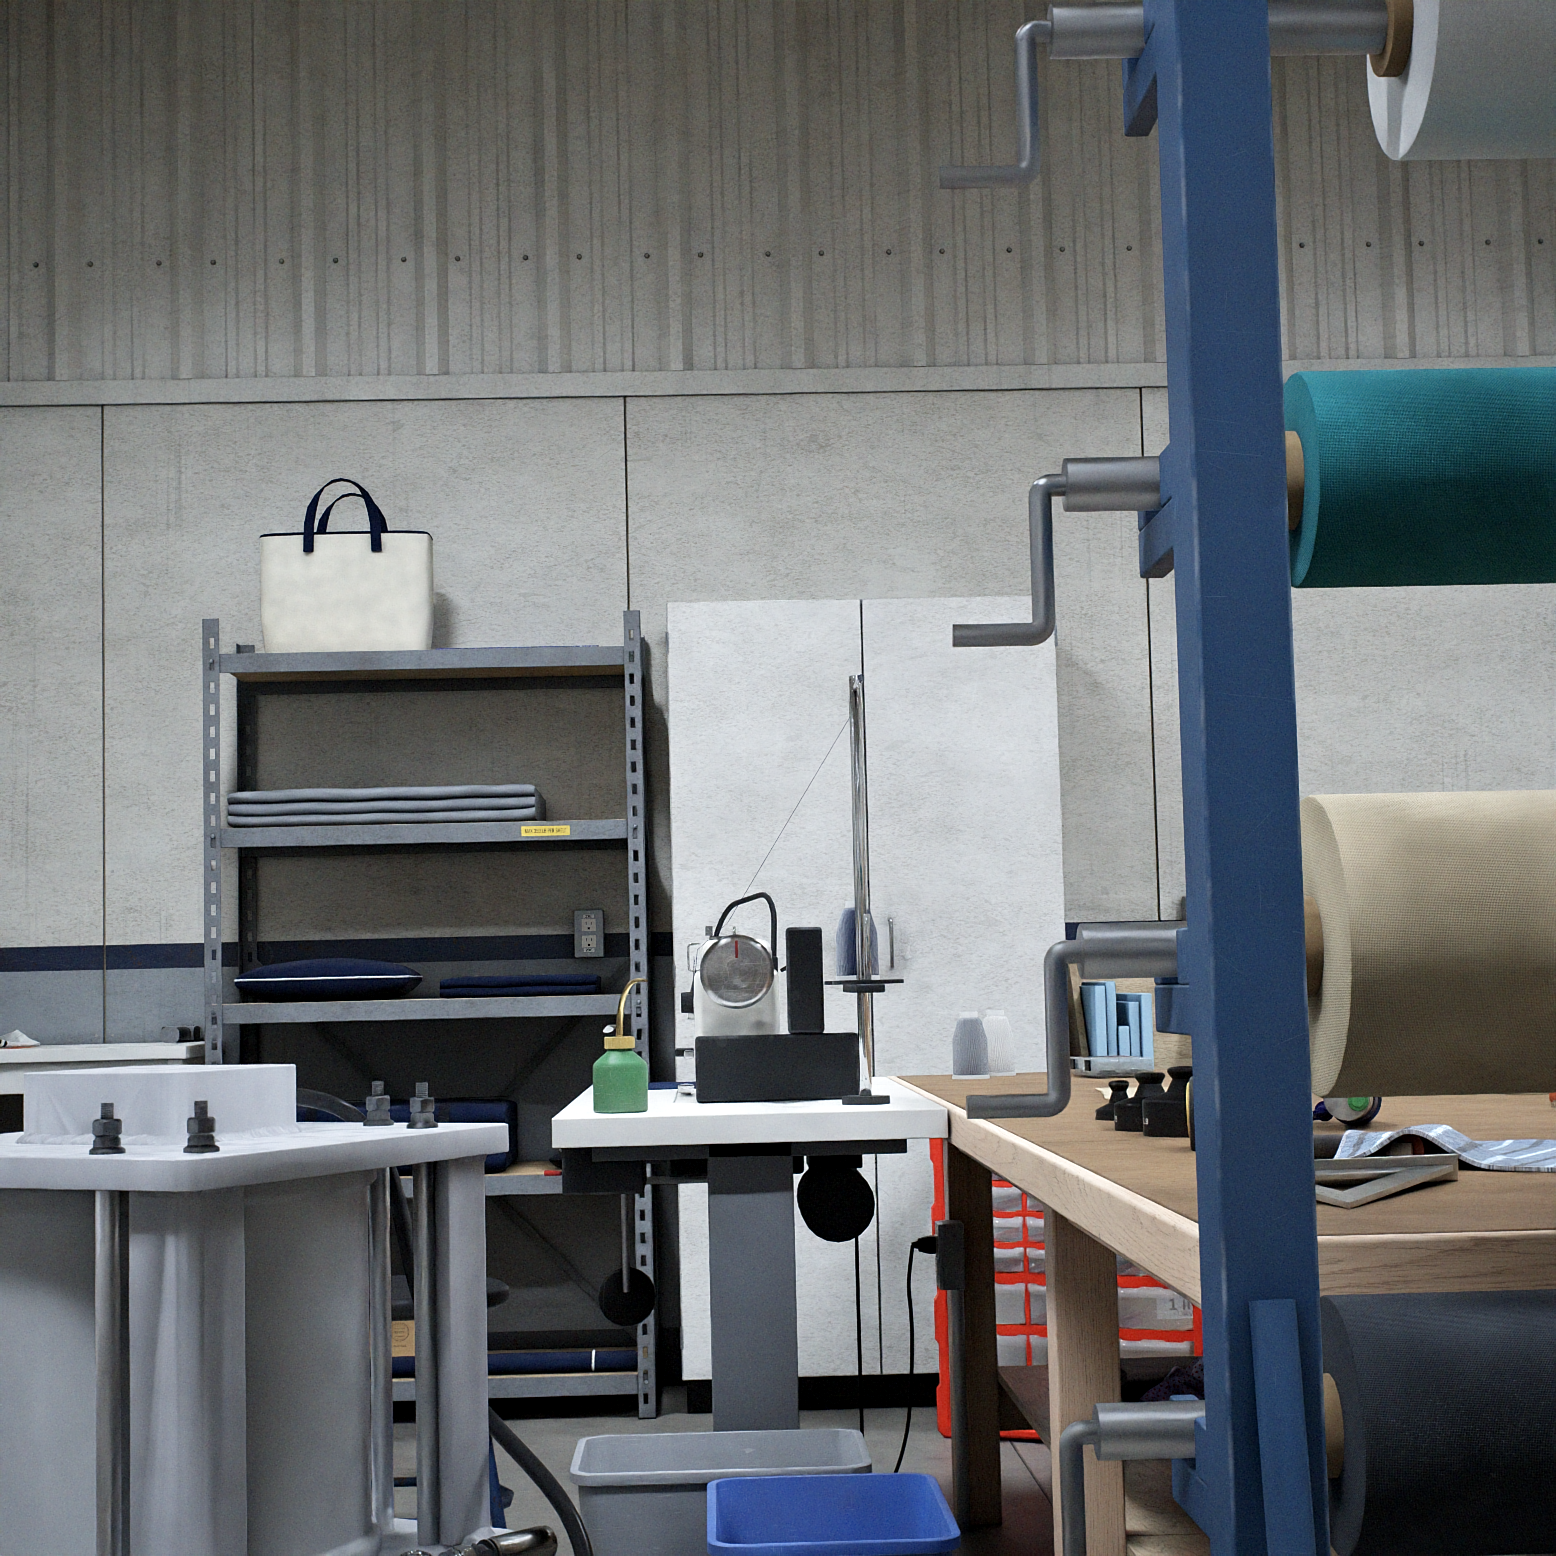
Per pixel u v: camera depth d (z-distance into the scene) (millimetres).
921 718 5766
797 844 5735
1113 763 6233
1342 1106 2747
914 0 6357
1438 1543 1419
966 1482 4403
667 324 6280
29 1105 2116
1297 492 1484
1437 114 1491
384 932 6151
